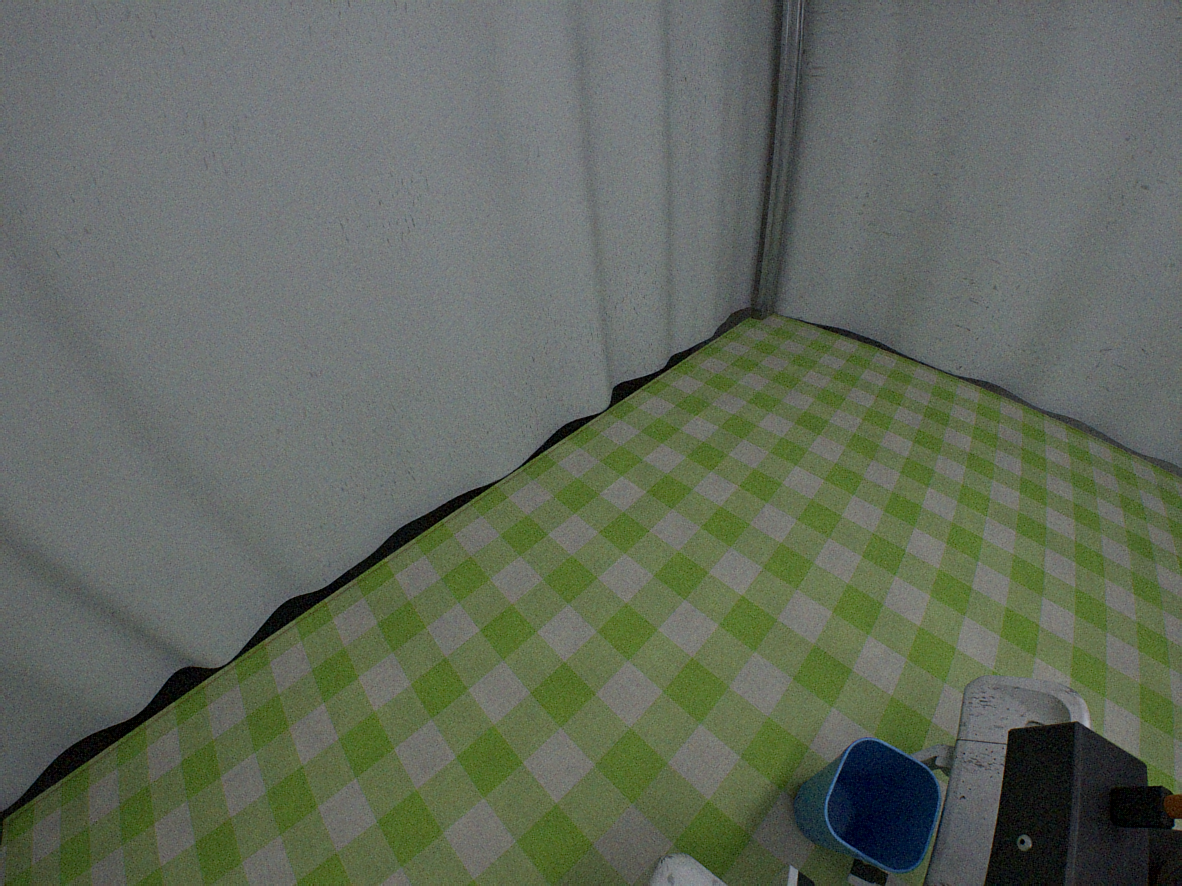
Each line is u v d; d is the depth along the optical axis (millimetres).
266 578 359
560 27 318
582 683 320
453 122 299
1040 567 338
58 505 186
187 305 220
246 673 316
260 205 236
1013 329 545
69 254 154
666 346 689
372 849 215
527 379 498
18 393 157
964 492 435
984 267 524
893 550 389
